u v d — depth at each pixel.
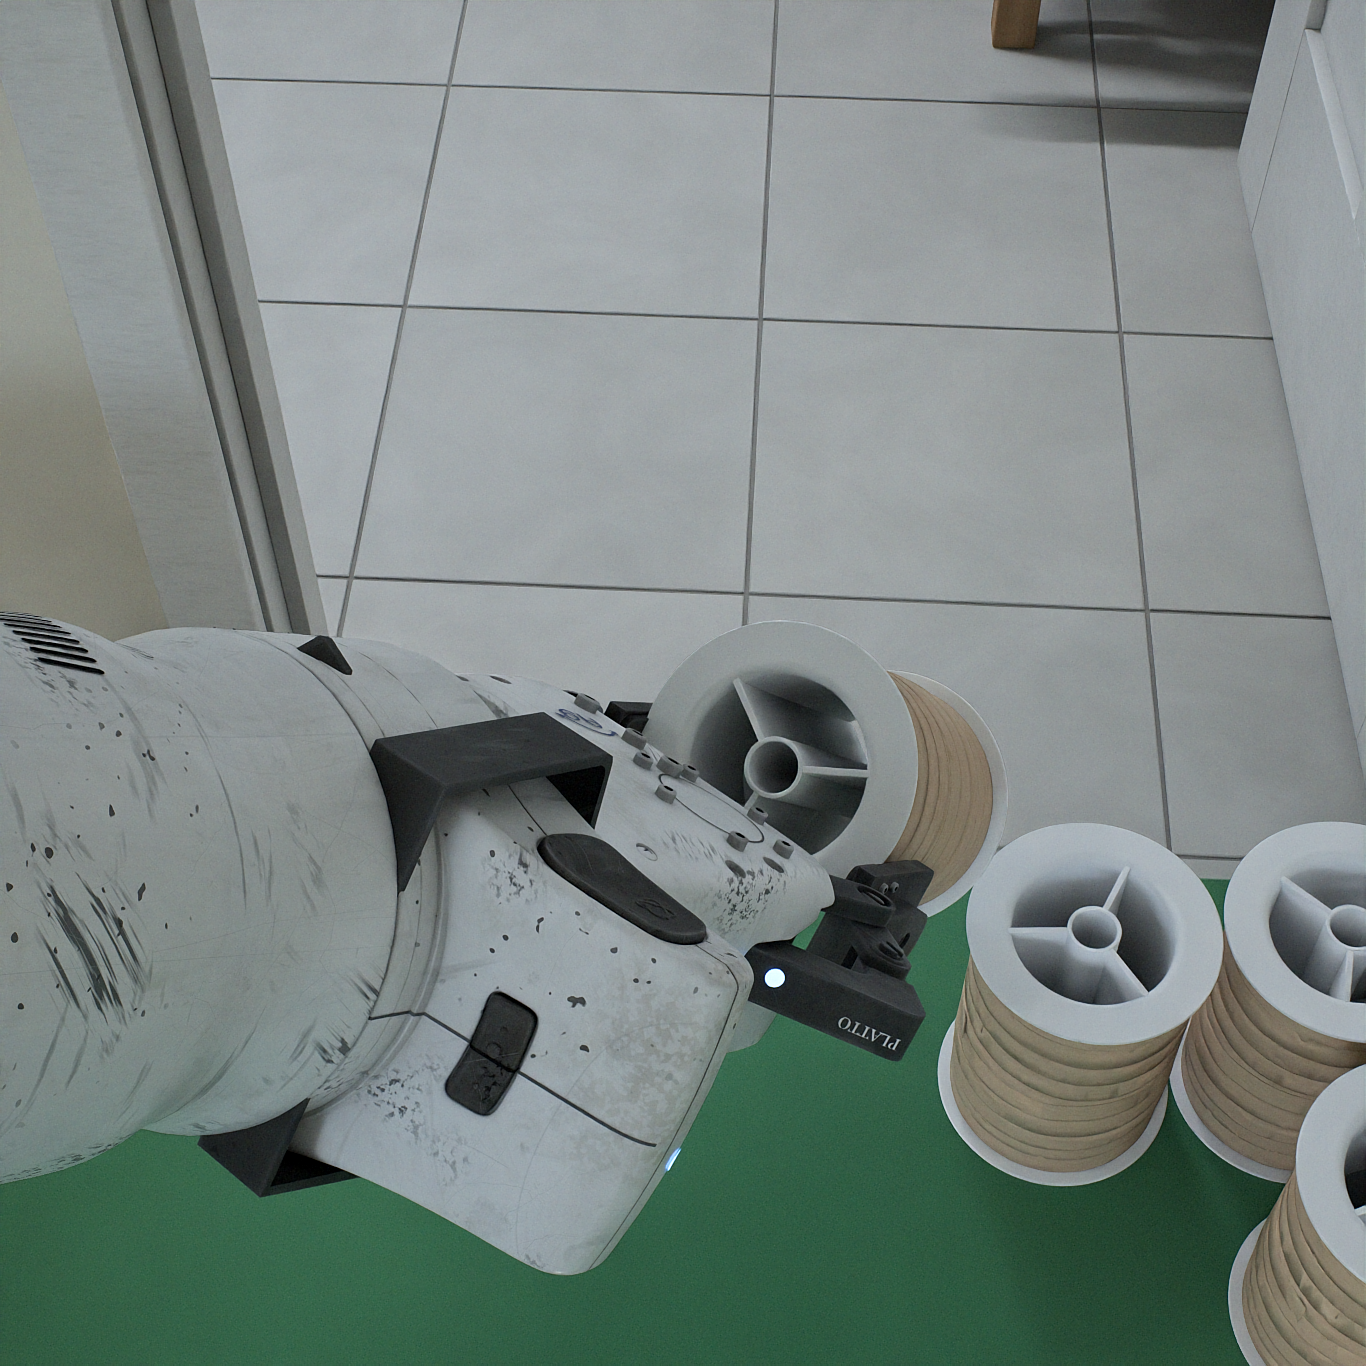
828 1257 0.682
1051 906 0.676
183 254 1.082
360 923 0.350
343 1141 0.378
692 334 1.982
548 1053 0.366
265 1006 0.339
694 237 2.063
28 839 0.288
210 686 0.348
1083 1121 0.666
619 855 0.386
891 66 2.224
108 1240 0.686
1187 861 1.631
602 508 1.852
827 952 0.515
